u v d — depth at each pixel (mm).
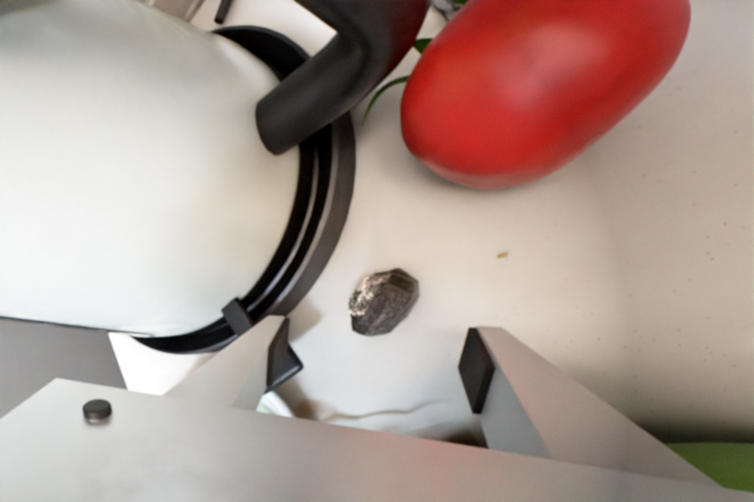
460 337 173
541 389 96
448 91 124
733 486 95
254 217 179
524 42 110
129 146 139
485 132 123
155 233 159
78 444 75
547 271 152
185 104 148
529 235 155
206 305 207
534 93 113
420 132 136
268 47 206
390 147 186
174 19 164
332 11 106
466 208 168
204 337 253
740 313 123
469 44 118
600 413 85
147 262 167
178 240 166
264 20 226
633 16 101
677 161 129
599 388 145
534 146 120
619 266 139
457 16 124
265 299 220
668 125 130
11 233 134
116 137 135
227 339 234
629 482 52
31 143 122
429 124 132
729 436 126
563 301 150
